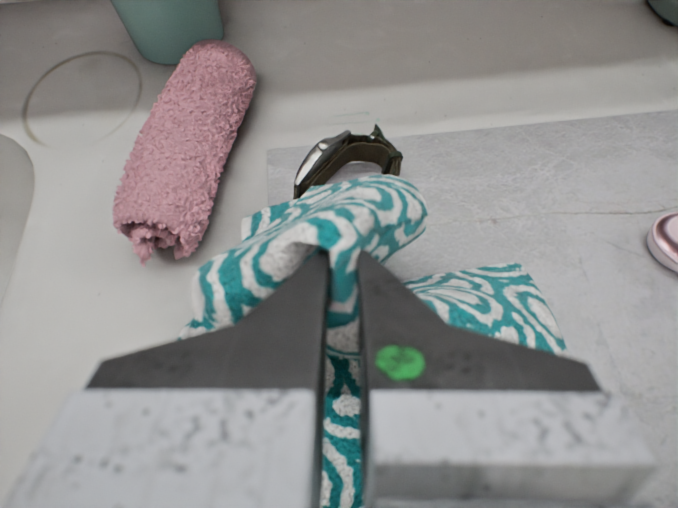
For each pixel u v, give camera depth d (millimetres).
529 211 260
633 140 283
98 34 358
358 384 205
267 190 276
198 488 56
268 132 300
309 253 127
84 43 353
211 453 60
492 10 355
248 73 286
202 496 56
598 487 63
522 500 65
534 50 330
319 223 120
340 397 204
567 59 323
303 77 325
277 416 65
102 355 228
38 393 220
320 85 320
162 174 227
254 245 137
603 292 234
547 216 258
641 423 202
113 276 250
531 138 287
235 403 66
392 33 346
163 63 334
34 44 355
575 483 62
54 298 245
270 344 81
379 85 318
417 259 247
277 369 74
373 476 62
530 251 247
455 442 61
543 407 66
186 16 308
